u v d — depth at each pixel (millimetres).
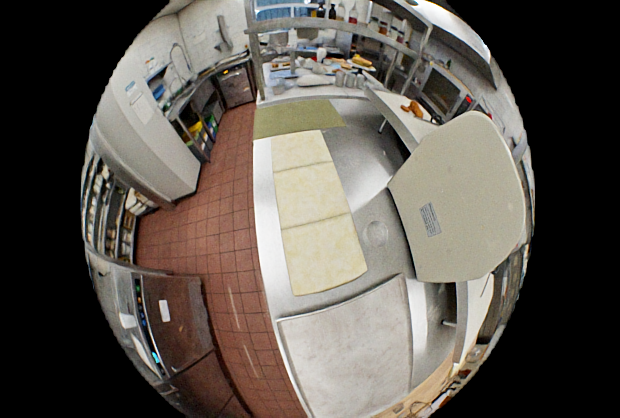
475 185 103
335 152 469
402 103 467
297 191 394
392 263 323
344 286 304
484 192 83
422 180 249
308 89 687
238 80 1677
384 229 343
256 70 453
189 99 922
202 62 1291
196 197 1367
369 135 522
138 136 379
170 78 784
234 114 2053
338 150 474
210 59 1338
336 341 241
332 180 412
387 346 218
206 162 1588
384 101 439
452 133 132
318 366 207
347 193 406
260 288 1040
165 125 710
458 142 124
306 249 332
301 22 279
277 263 324
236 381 539
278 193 391
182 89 1173
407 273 307
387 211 385
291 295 294
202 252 1118
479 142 75
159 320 274
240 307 949
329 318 269
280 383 613
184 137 1184
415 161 260
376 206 391
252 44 327
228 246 1170
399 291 287
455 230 160
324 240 342
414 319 243
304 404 124
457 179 146
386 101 442
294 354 224
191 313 620
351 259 323
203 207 1318
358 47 1429
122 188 705
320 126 525
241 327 865
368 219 375
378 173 441
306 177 413
